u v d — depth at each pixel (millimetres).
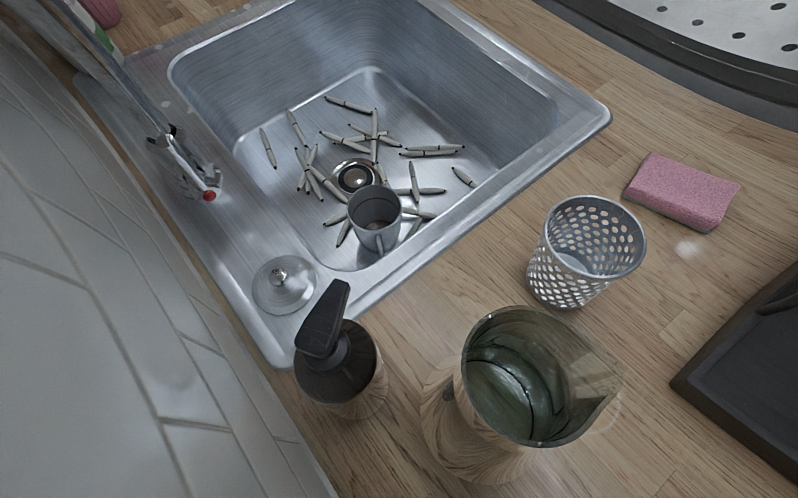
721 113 527
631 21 645
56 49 577
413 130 763
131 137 547
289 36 705
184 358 250
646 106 539
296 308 425
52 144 338
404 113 783
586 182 490
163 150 364
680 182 458
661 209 459
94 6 623
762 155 495
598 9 672
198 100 665
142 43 634
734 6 622
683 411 376
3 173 229
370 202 631
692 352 398
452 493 352
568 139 517
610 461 360
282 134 771
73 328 169
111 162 485
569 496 349
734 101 624
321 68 785
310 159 718
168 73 603
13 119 314
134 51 626
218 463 199
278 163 740
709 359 366
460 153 734
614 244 384
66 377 147
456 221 470
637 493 350
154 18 659
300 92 789
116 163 508
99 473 132
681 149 506
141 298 255
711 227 441
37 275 177
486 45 603
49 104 446
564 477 355
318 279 444
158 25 652
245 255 462
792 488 356
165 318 269
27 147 287
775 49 581
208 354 299
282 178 724
